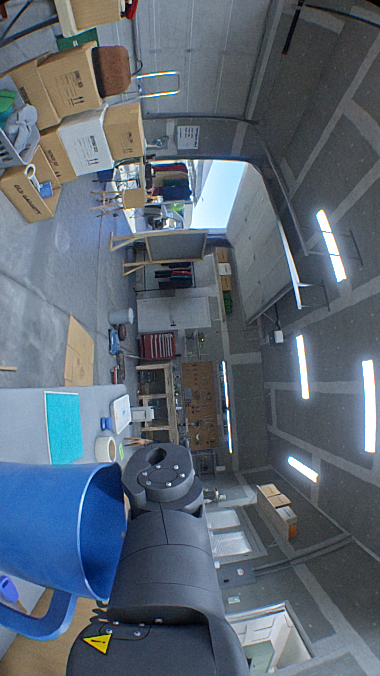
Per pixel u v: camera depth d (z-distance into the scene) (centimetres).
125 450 111.5
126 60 50.9
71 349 211.0
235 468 608.9
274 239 359.8
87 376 247.9
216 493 449.0
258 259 450.0
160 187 353.3
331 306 306.4
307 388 396.8
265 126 257.1
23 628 5.7
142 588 7.4
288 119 232.6
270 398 592.4
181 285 622.1
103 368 310.4
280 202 394.8
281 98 190.9
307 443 398.7
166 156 332.7
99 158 119.7
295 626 114.0
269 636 142.0
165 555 9.8
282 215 401.2
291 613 132.3
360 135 140.2
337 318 295.6
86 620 19.6
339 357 299.5
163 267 660.0
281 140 284.4
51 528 11.3
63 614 8.2
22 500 12.6
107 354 334.8
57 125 85.9
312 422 382.6
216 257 639.7
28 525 11.2
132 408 400.3
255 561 240.9
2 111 42.3
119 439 103.6
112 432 94.3
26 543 10.4
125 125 96.8
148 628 5.5
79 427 61.7
